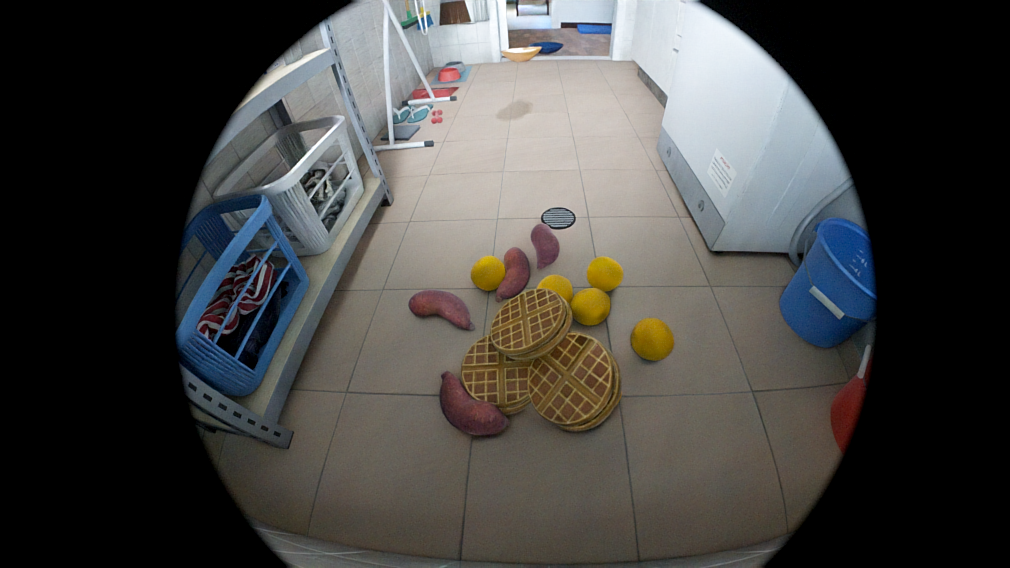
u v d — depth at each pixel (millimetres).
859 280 644
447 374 625
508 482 546
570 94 1709
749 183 653
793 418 578
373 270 890
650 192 1069
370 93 1389
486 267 755
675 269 842
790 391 613
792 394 609
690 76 847
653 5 1339
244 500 511
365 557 387
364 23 1231
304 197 673
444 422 617
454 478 552
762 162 607
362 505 523
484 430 545
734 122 666
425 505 525
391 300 817
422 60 2027
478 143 1350
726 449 556
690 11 752
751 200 689
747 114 612
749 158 628
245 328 575
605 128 1402
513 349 588
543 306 635
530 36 2931
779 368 648
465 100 1719
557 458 568
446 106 1676
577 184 1113
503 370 644
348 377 684
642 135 1352
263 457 572
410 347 726
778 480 510
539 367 599
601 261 748
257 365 557
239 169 687
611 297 792
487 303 799
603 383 511
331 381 679
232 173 665
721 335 710
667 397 627
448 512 517
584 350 565
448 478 553
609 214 999
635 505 511
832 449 524
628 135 1352
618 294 797
